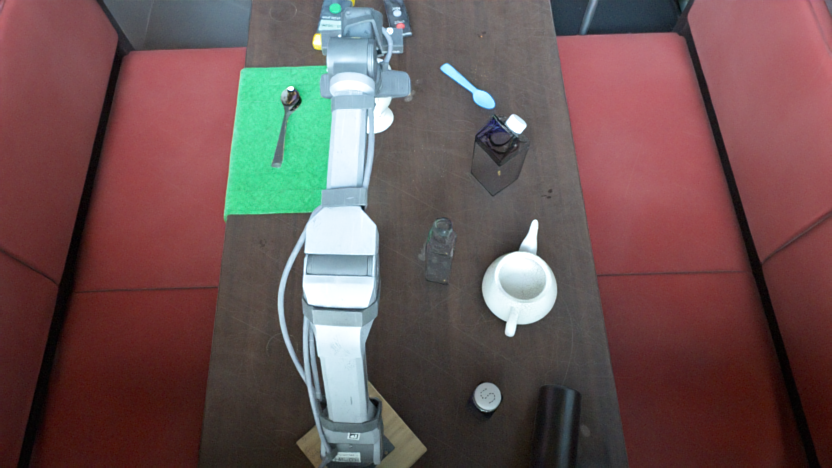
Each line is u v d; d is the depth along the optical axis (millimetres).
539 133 1196
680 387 1250
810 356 1107
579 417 911
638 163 1483
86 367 1295
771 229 1217
